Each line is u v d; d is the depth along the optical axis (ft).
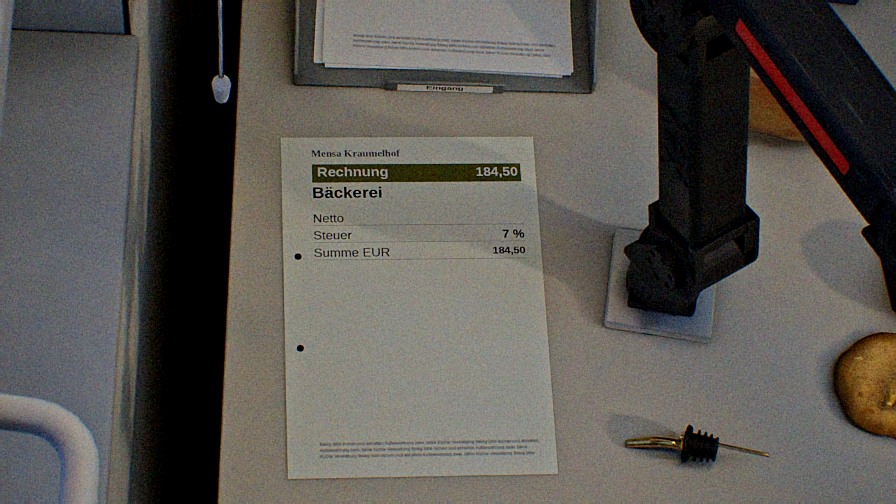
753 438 5.912
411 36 6.315
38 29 5.215
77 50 5.193
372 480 5.773
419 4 6.362
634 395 5.935
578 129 6.262
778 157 6.278
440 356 5.930
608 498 5.806
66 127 5.106
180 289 8.315
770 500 5.842
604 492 5.812
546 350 5.964
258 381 5.862
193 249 8.677
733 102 5.245
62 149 5.081
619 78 6.343
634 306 5.992
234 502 5.716
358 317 5.958
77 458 1.555
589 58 6.339
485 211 6.124
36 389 4.832
